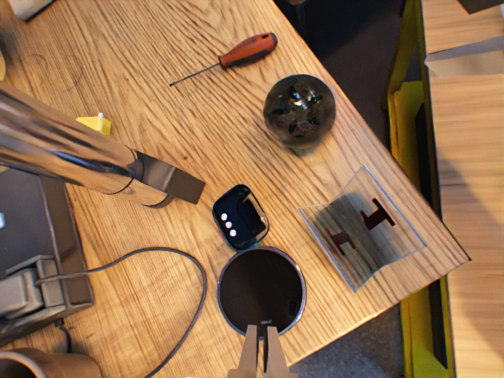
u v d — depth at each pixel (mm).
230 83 434
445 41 550
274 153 403
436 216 352
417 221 354
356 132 386
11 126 210
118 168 310
